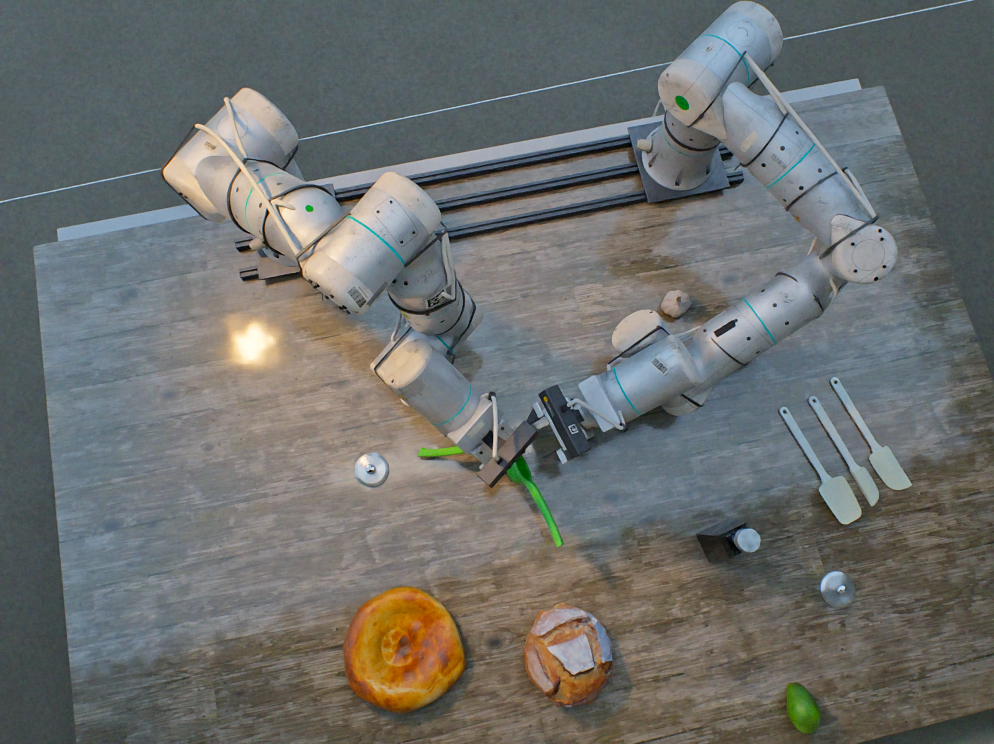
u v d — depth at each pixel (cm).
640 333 137.7
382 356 135.2
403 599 144.0
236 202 110.6
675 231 166.9
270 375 157.3
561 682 138.5
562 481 153.9
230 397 156.0
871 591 150.6
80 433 153.6
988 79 258.6
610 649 144.0
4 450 221.8
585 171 169.7
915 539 153.1
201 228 164.2
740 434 157.0
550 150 168.4
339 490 152.3
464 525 151.4
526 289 163.0
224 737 141.5
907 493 155.2
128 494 151.1
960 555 152.6
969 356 162.2
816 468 154.9
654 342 136.7
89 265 161.7
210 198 116.8
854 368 160.9
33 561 215.0
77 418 154.2
